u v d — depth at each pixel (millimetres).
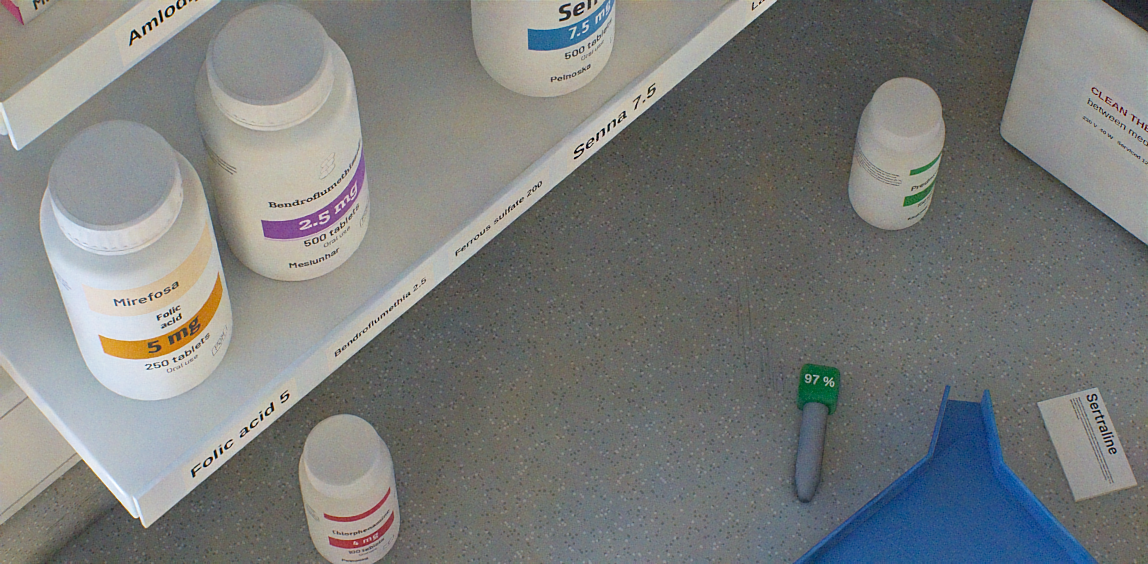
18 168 1015
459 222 1002
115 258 878
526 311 1423
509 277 1436
